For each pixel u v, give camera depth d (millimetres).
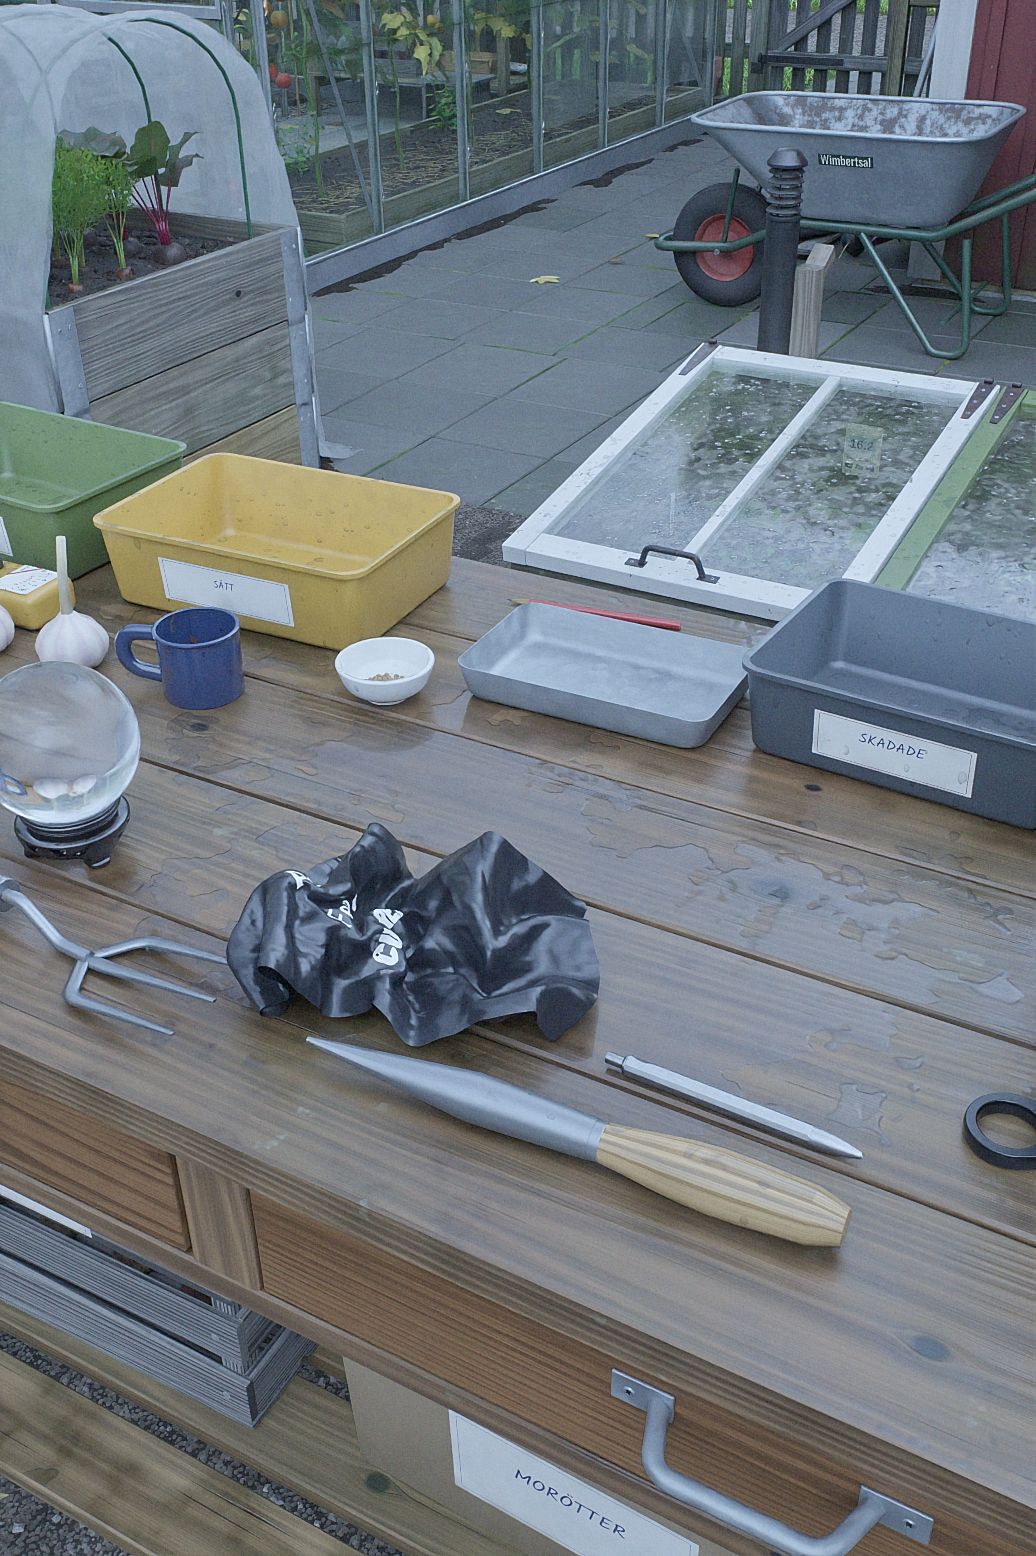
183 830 1003
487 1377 825
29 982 874
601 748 1082
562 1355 781
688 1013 844
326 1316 879
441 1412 1122
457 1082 764
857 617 1151
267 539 1388
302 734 1103
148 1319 1244
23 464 1516
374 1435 1199
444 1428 1132
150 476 1362
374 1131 772
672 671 1172
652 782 1044
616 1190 737
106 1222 958
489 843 875
